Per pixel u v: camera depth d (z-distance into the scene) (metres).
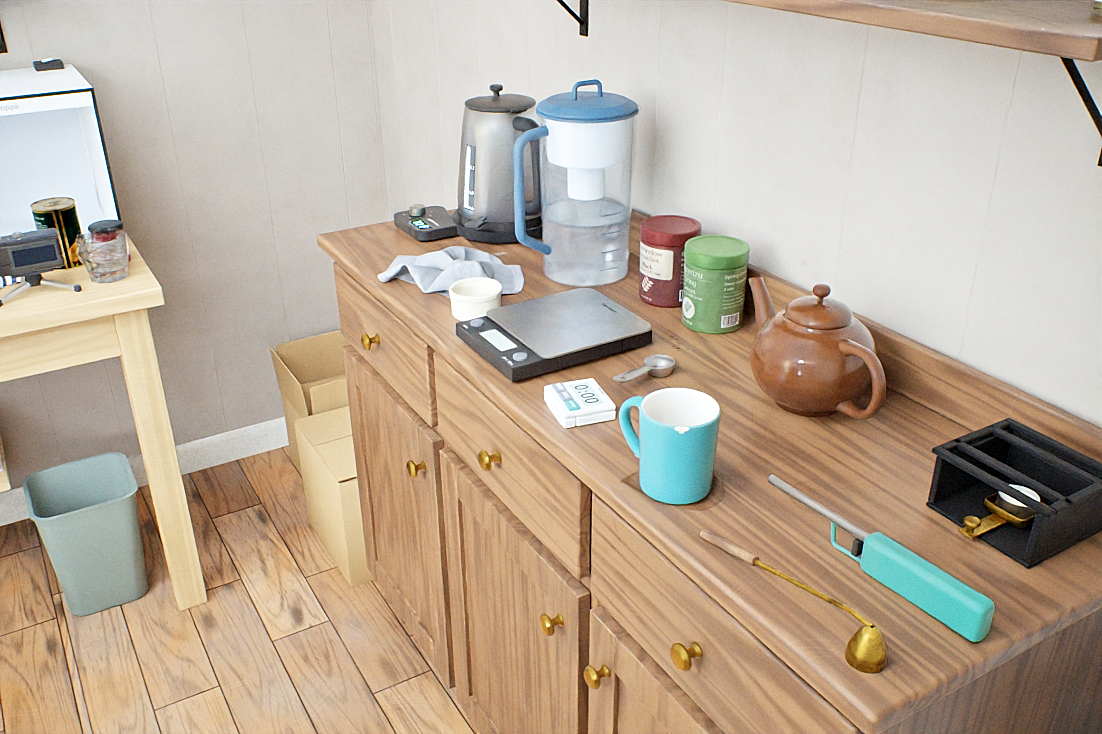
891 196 1.201
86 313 1.814
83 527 2.080
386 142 2.595
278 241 2.577
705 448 0.994
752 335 1.380
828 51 1.232
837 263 1.306
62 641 2.118
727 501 1.027
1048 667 0.938
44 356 1.845
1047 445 1.003
